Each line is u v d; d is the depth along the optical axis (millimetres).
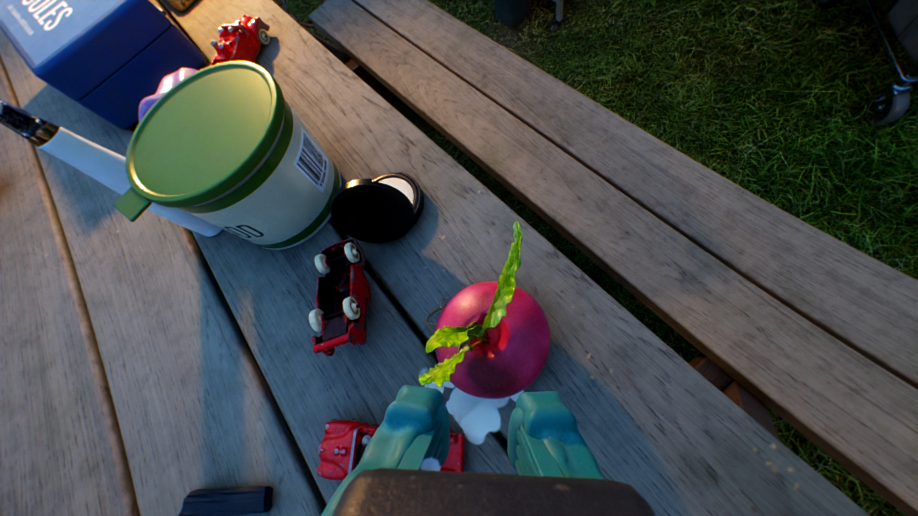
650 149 653
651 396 257
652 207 615
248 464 313
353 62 1017
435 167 379
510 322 248
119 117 524
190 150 303
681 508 232
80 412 378
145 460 339
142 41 496
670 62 1230
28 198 535
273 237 361
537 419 102
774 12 1196
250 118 299
